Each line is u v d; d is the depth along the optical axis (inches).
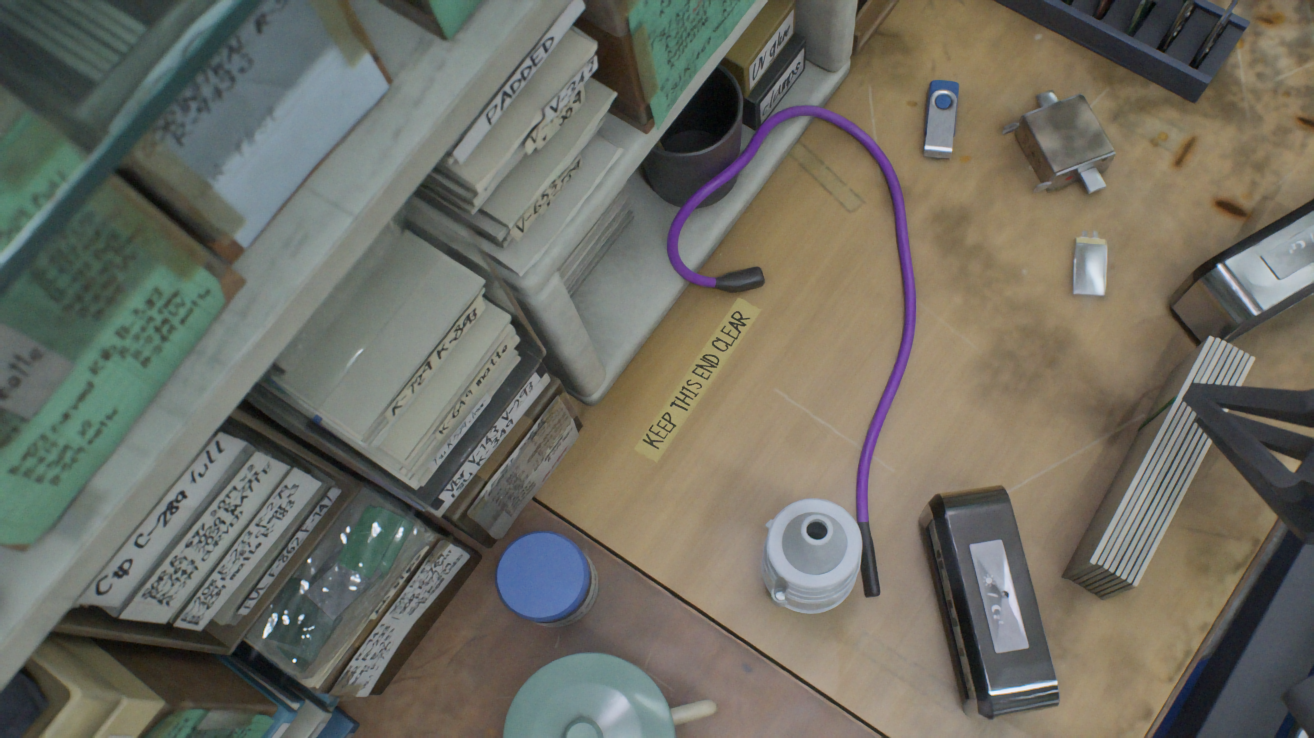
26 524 15.29
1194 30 34.43
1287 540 52.81
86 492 15.97
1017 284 33.77
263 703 25.48
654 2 21.50
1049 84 35.40
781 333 33.87
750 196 34.37
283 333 16.85
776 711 31.05
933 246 34.26
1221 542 31.41
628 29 21.39
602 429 33.47
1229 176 34.20
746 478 32.80
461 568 31.50
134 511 16.26
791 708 31.04
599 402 33.70
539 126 20.96
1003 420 32.73
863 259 34.31
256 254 16.76
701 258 33.85
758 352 33.77
